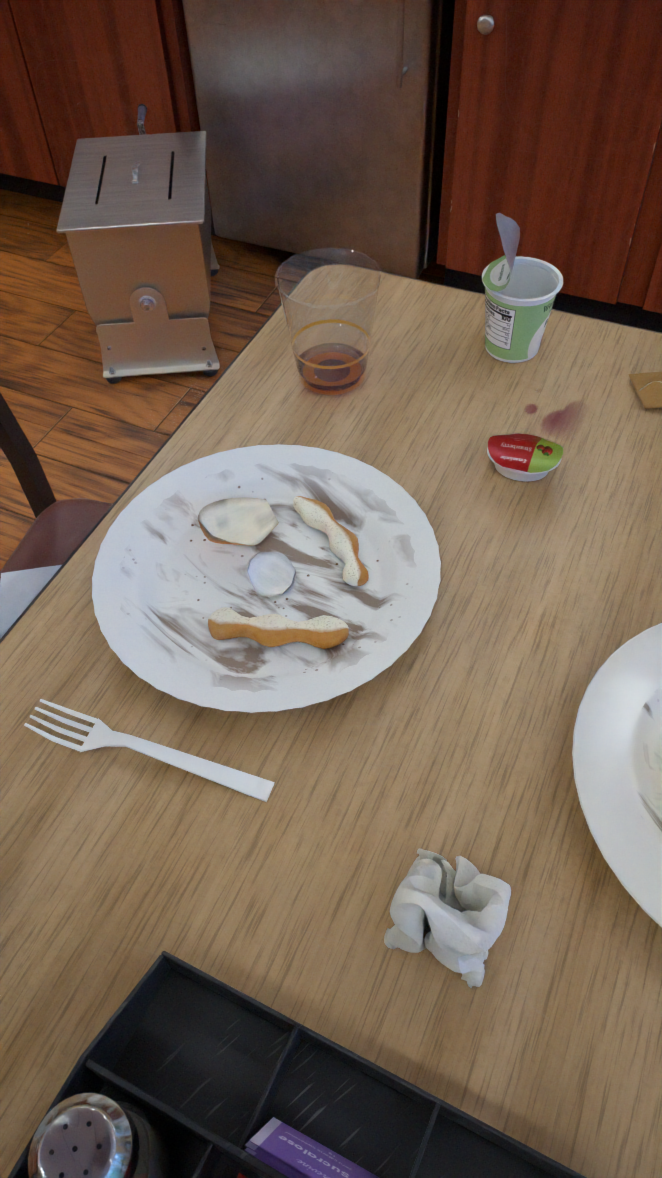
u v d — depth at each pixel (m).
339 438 0.677
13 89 2.110
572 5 1.505
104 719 0.524
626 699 0.504
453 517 0.621
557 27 1.538
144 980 0.401
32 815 0.486
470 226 1.878
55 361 1.967
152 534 0.602
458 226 1.889
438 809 0.482
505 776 0.493
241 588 0.583
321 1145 0.380
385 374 0.725
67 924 0.448
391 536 0.595
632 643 0.524
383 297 0.796
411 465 0.655
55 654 0.555
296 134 1.915
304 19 1.730
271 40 1.788
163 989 0.423
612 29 1.506
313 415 0.695
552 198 1.761
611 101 1.588
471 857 0.464
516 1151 0.370
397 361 0.736
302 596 0.578
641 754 0.490
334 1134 0.384
